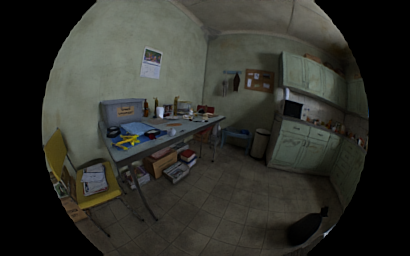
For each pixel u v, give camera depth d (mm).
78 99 359
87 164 478
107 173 430
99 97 582
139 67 902
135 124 620
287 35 1055
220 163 1539
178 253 274
